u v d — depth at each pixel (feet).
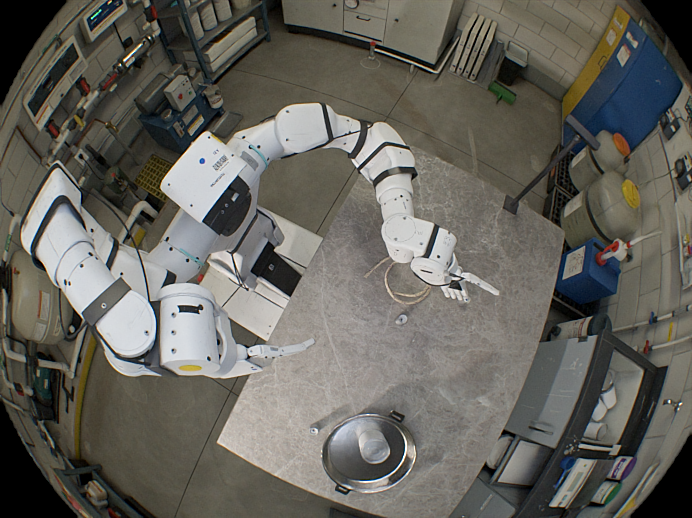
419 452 2.676
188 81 4.904
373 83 7.112
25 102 1.410
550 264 3.329
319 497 4.374
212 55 6.105
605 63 4.217
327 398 2.831
